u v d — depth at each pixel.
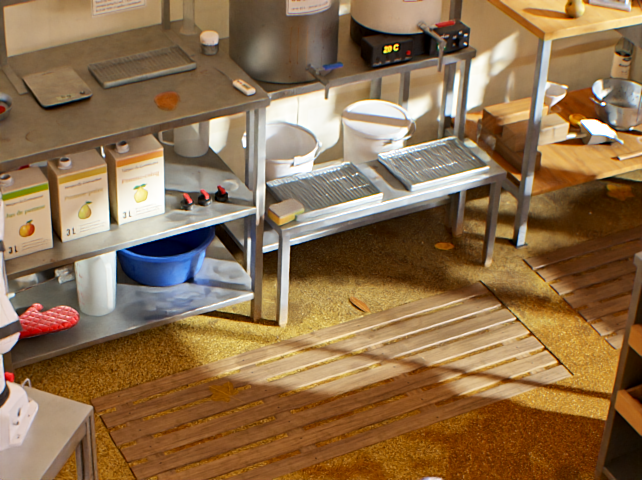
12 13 4.568
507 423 4.479
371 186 4.744
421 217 5.372
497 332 4.837
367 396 4.569
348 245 5.218
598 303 4.989
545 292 5.021
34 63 4.490
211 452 4.358
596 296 5.012
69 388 4.579
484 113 5.287
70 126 4.173
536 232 5.315
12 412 3.357
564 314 4.924
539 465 4.333
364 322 4.865
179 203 4.578
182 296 4.753
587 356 4.747
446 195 5.226
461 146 4.995
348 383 4.617
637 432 4.159
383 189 4.770
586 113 5.583
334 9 4.538
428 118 5.660
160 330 4.814
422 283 5.045
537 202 5.478
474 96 5.695
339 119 5.463
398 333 4.822
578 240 5.282
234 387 4.596
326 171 4.810
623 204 5.490
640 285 3.748
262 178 4.505
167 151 4.829
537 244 5.253
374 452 4.368
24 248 4.334
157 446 4.376
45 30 4.661
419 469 4.313
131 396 4.553
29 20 4.612
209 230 4.828
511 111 5.272
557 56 5.777
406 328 4.844
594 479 4.209
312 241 5.233
